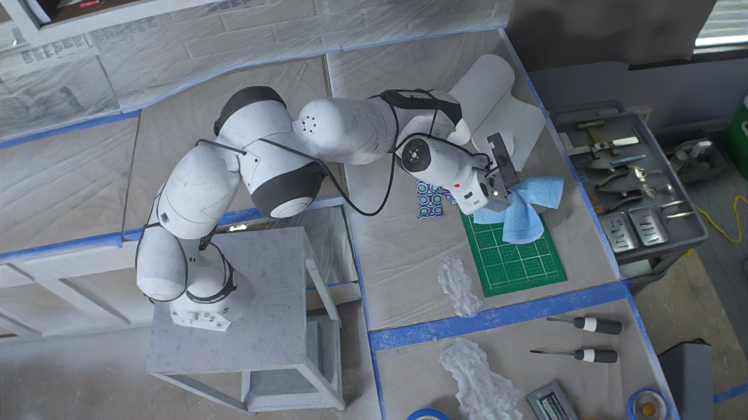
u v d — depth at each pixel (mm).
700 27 1759
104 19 1051
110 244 1304
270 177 670
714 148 2291
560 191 1098
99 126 1527
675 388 1570
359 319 2055
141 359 2006
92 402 1905
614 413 959
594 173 1541
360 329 2030
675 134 2358
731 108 2347
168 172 1397
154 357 1105
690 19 1714
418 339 1085
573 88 2025
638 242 1394
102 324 1955
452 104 944
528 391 1004
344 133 707
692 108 2293
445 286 1151
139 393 1923
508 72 1373
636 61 1866
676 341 1887
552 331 1071
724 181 2300
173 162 1419
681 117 2349
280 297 1173
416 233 1235
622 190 1472
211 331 1135
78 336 2075
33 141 1518
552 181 1107
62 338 2072
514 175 945
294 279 1197
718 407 1717
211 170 673
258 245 1256
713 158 2309
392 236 1235
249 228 1384
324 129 696
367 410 1847
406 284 1160
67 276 1496
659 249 1344
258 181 676
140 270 817
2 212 1361
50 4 1097
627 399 972
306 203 706
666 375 1657
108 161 1439
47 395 1924
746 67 2058
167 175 1392
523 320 1091
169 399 1906
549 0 1583
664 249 1344
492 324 1092
